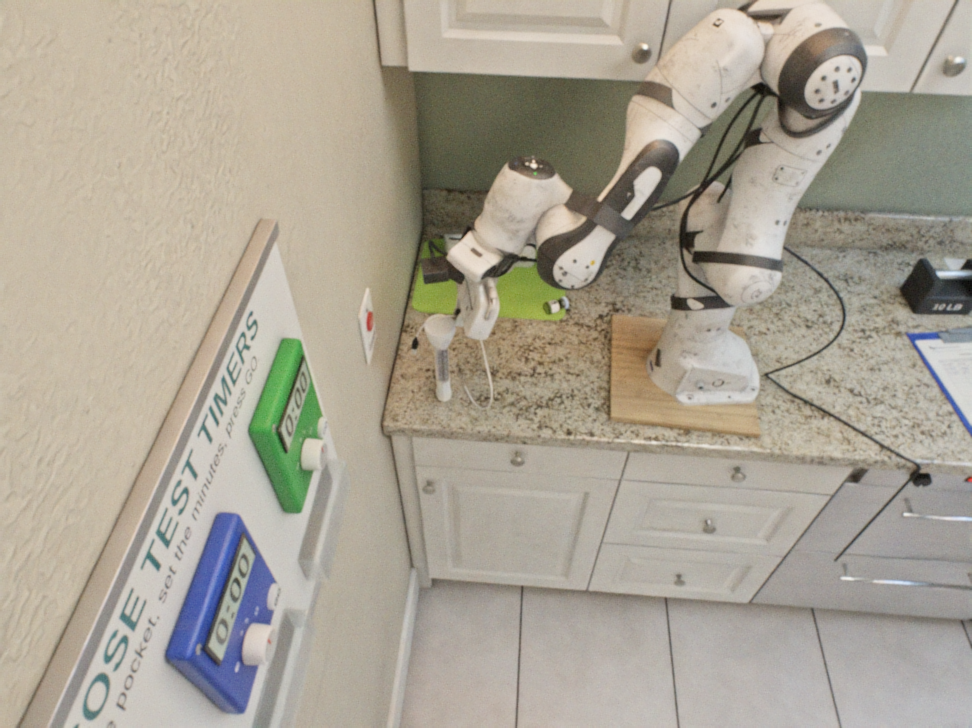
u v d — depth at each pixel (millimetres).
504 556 1798
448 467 1488
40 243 361
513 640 1944
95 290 410
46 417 374
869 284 1590
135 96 439
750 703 1838
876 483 1400
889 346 1462
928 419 1335
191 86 510
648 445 1300
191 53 507
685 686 1865
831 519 1523
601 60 1071
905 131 1460
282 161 709
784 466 1377
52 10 359
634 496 1513
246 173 620
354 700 1257
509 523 1657
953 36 1003
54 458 383
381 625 1497
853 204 1606
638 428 1317
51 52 360
